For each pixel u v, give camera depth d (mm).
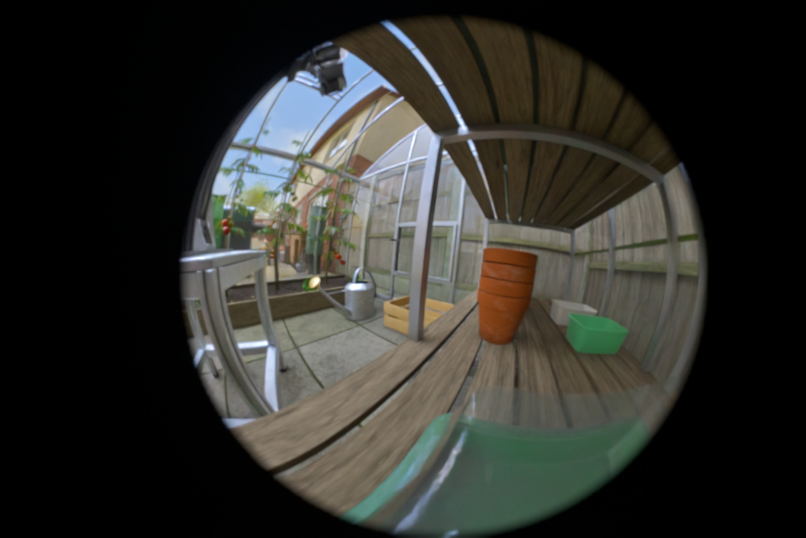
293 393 233
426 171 263
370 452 64
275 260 725
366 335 766
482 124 204
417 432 102
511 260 269
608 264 388
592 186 267
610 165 146
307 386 297
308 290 865
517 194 516
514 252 265
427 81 102
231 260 72
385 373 190
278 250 877
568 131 133
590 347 226
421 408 138
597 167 183
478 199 653
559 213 569
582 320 321
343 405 110
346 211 1152
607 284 387
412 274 291
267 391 115
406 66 63
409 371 205
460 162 373
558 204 504
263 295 252
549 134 155
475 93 124
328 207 1196
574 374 176
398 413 124
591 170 208
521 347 296
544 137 169
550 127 149
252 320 389
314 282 587
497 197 590
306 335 578
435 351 287
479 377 204
